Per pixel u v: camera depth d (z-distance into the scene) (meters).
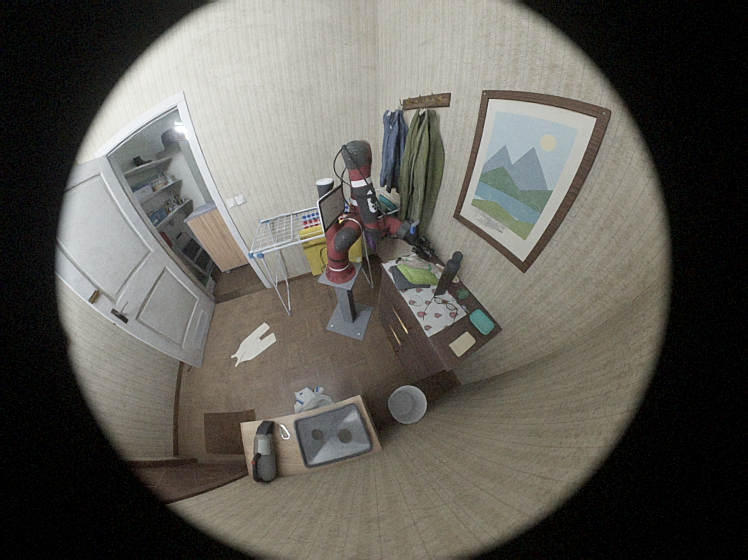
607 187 0.145
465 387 0.893
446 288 0.785
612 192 0.136
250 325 1.519
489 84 0.313
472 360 0.892
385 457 0.415
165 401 0.663
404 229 0.825
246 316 1.596
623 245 0.136
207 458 0.534
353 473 0.347
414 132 0.634
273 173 1.107
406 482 0.219
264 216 1.317
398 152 0.943
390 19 0.394
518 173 0.397
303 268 1.916
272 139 0.927
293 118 0.880
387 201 1.299
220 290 1.864
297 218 1.362
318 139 1.060
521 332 0.537
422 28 0.328
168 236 1.311
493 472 0.126
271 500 0.191
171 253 1.109
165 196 1.243
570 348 0.290
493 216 0.565
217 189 0.970
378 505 0.157
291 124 0.906
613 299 0.174
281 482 0.319
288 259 1.744
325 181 0.633
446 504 0.106
